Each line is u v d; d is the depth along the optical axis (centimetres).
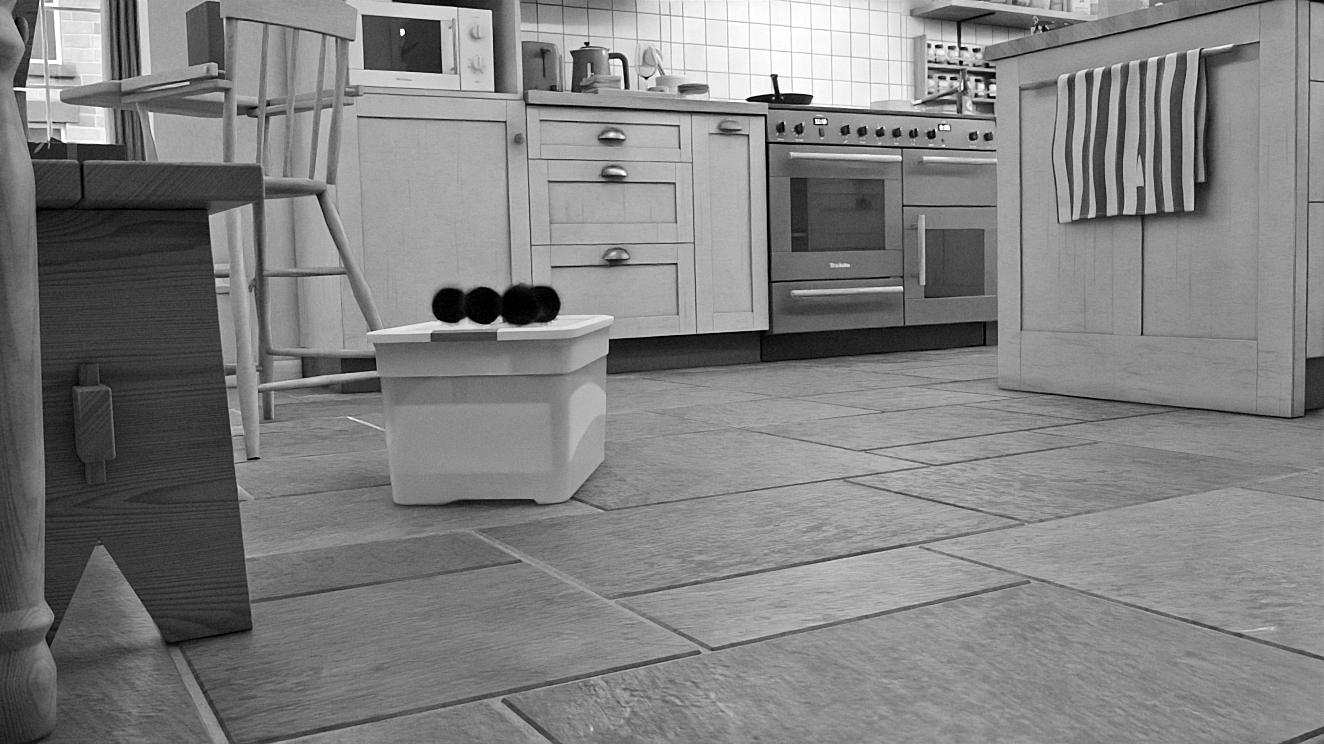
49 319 107.4
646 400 316.6
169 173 101.4
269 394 294.1
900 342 461.1
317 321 376.7
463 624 118.5
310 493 193.7
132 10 575.3
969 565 136.0
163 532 113.5
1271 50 245.6
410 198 357.1
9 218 86.1
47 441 107.9
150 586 113.1
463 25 369.3
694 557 143.4
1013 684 97.3
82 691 101.2
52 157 139.0
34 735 89.5
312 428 276.3
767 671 102.4
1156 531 150.0
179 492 114.0
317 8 249.4
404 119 354.7
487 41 373.5
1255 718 88.4
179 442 113.8
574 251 383.8
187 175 102.2
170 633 114.3
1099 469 195.0
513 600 126.7
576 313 386.2
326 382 250.2
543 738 89.7
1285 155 244.5
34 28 175.1
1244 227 254.6
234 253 239.5
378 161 351.7
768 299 423.1
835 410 283.7
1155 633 109.3
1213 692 94.0
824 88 500.8
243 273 239.3
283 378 397.7
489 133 368.1
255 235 278.7
